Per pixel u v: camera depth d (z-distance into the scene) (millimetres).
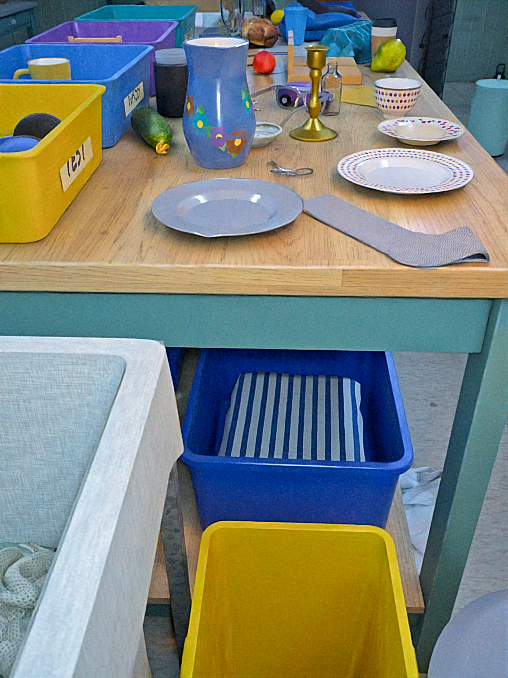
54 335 804
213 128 896
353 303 758
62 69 1177
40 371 651
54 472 719
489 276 671
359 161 920
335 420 1277
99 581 421
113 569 455
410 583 1096
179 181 901
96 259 690
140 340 652
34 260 689
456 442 894
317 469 1021
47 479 726
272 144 1051
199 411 1192
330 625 905
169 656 1194
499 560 1370
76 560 427
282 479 1061
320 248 710
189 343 802
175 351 1693
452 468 912
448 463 934
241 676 986
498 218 779
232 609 895
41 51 1257
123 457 511
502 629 655
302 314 770
